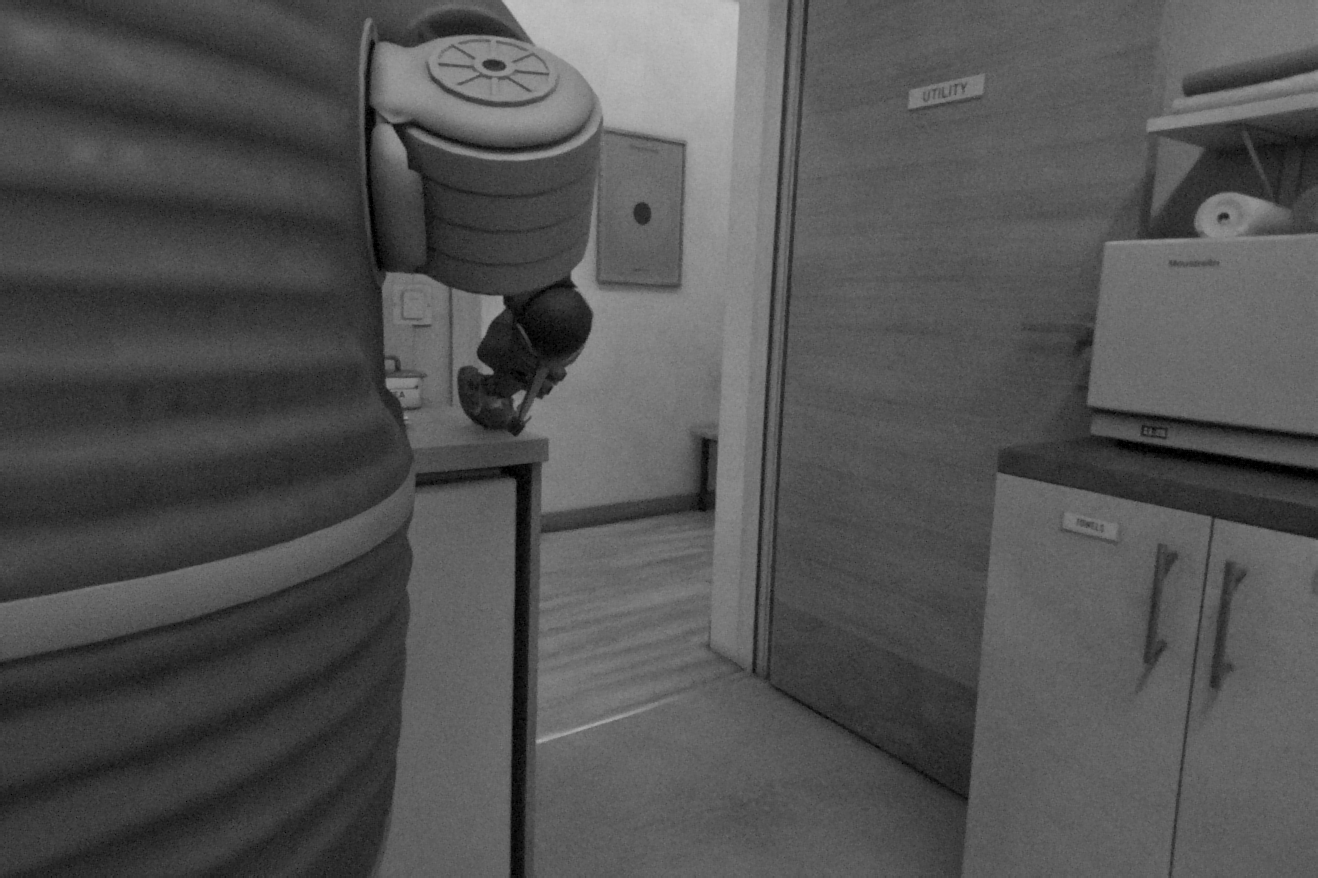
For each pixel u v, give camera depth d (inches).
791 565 95.82
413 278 71.41
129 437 12.34
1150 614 45.92
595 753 84.31
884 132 82.05
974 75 73.90
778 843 71.57
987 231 73.64
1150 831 48.30
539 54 19.13
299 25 15.04
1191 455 54.39
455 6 19.91
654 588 131.44
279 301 14.14
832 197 87.83
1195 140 60.29
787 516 95.87
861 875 67.97
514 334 39.10
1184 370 52.28
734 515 104.38
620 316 163.69
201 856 13.92
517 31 20.51
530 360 39.18
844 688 90.29
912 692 82.98
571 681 99.45
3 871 12.04
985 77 73.06
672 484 176.82
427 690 51.29
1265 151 62.03
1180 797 46.88
